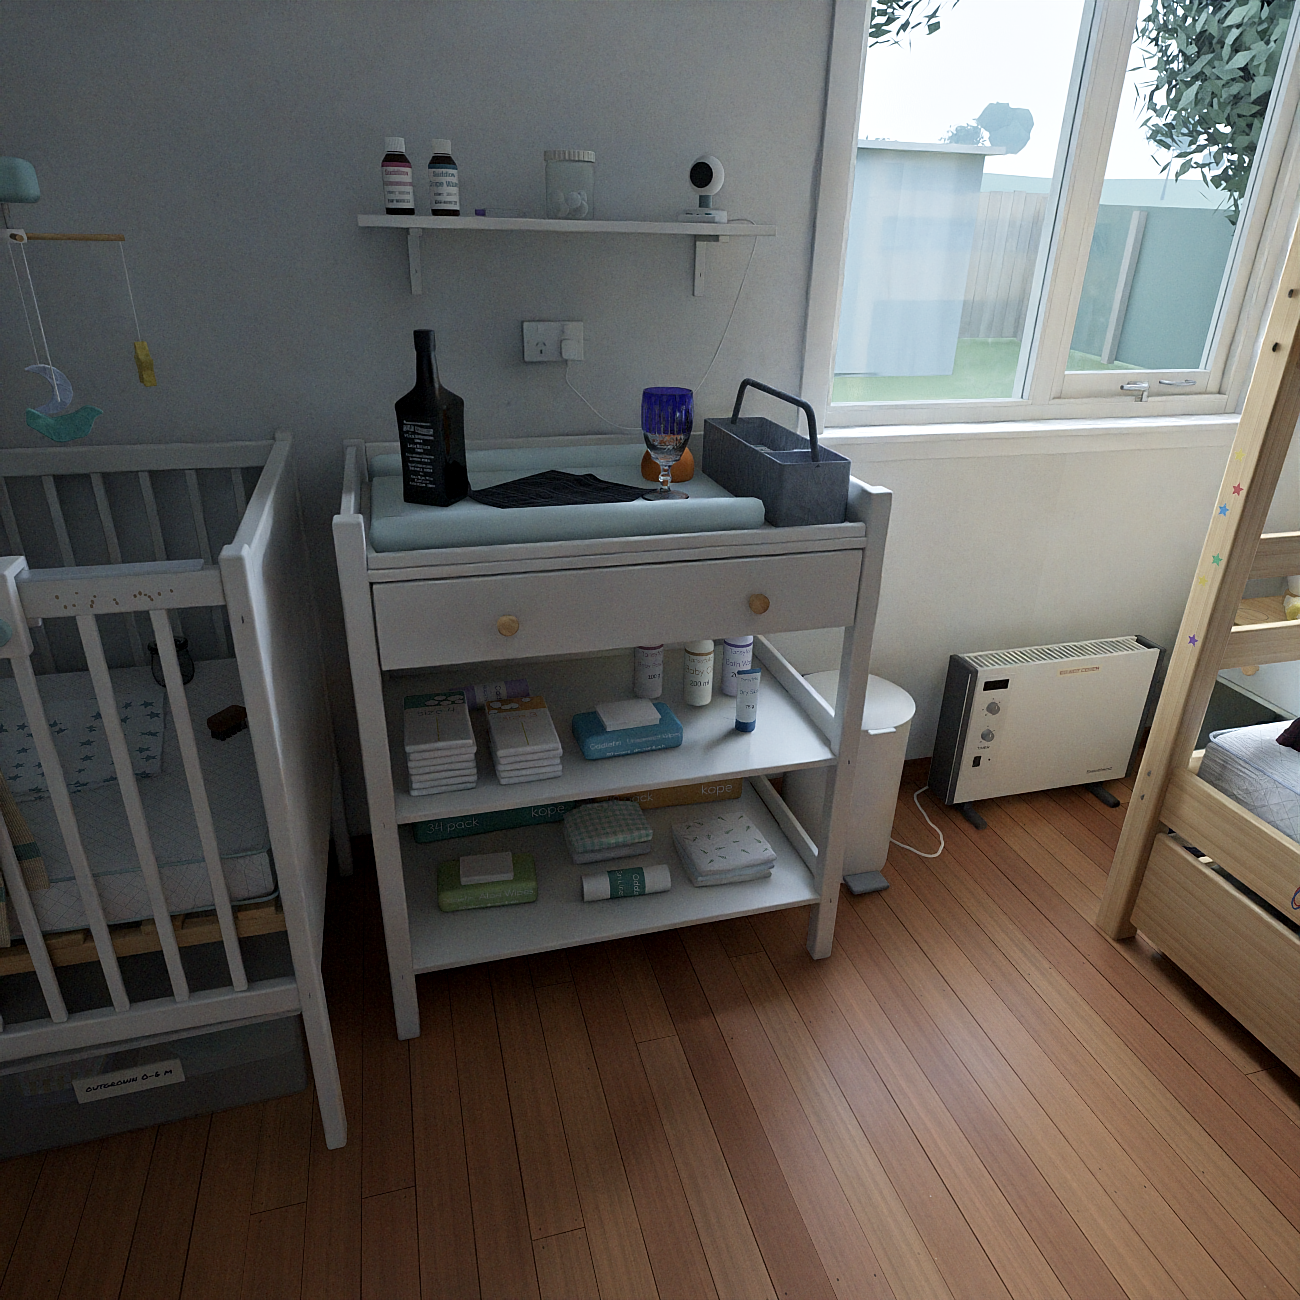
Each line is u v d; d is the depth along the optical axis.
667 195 1.722
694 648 1.788
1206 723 2.543
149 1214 1.361
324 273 1.622
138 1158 1.442
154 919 1.227
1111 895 1.932
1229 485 1.567
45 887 1.183
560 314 1.758
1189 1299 1.285
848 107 1.735
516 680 1.820
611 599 1.410
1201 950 1.732
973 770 2.268
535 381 1.796
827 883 1.787
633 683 1.925
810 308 1.872
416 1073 1.598
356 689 1.359
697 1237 1.349
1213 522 1.605
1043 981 1.830
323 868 1.567
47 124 1.434
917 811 2.361
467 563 1.333
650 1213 1.380
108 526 1.657
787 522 1.518
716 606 1.465
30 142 1.438
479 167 1.619
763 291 1.845
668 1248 1.333
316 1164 1.439
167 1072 1.448
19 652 1.010
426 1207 1.380
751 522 1.468
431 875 1.837
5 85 1.402
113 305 1.556
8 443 1.597
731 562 1.440
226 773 1.416
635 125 1.659
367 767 1.416
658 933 1.930
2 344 1.536
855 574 1.511
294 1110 1.526
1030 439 2.145
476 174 1.622
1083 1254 1.339
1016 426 2.138
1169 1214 1.397
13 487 1.627
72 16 1.390
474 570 1.335
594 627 1.422
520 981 1.798
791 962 1.862
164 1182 1.407
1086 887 2.099
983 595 2.309
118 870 1.209
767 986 1.801
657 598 1.431
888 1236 1.356
